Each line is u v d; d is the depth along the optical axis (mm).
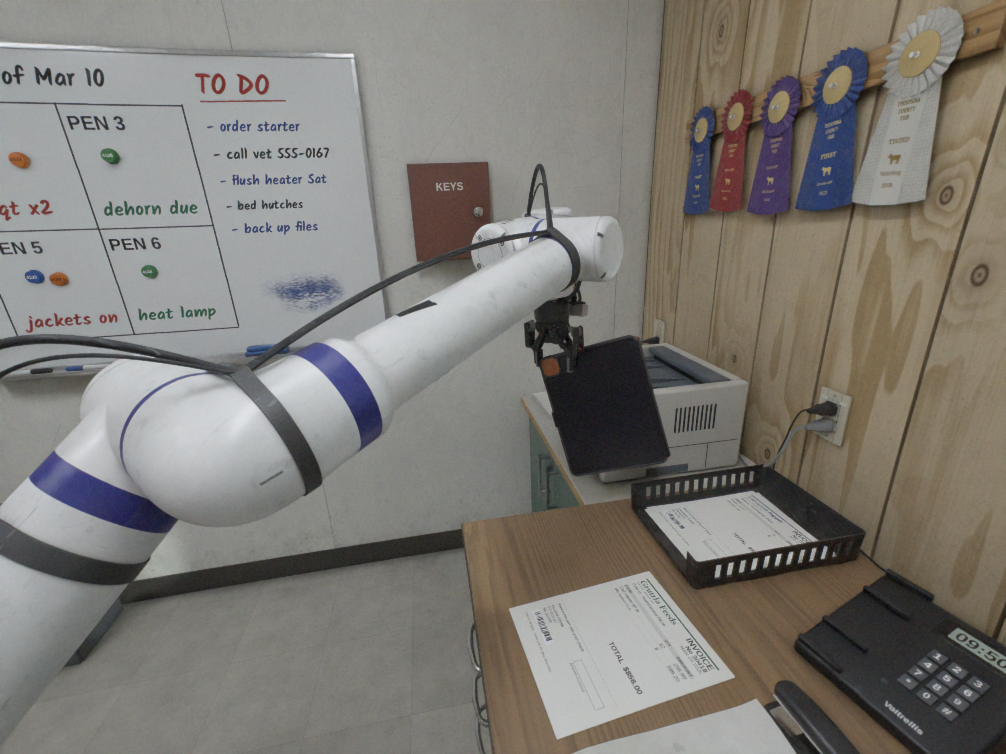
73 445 395
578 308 983
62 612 375
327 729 1345
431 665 1515
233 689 1476
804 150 1019
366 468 1837
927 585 856
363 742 1307
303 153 1439
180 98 1345
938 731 572
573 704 638
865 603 716
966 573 791
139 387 401
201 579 1863
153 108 1342
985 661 616
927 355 818
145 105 1337
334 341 421
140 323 1514
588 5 1461
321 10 1348
